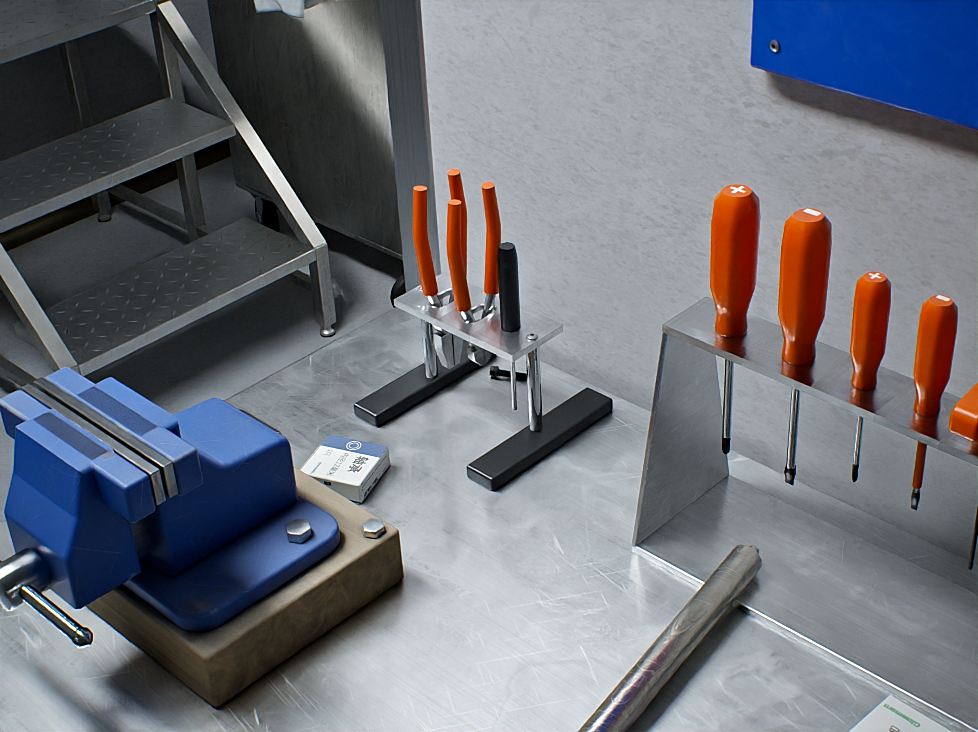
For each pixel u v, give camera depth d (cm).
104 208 340.2
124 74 343.1
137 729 94.8
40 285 318.7
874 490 109.6
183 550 97.2
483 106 121.8
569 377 125.9
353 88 281.9
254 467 99.3
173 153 277.6
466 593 104.0
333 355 130.5
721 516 108.7
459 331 114.9
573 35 111.5
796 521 107.9
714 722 93.0
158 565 98.4
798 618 99.5
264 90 302.6
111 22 281.7
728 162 106.2
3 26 277.7
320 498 106.3
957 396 100.8
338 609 101.2
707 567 104.2
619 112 111.5
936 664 95.4
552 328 114.4
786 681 95.6
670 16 104.3
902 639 97.4
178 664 96.9
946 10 87.8
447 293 120.2
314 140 297.8
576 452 117.0
